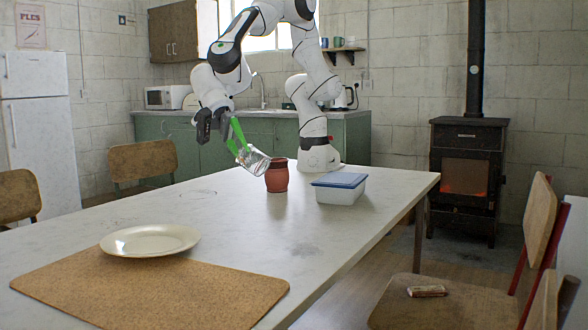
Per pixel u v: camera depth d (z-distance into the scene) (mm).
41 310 571
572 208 1179
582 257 1139
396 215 1013
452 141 2555
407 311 1074
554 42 2615
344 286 2131
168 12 4126
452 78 3050
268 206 1116
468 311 1054
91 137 4016
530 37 2695
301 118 1551
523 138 2845
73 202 3250
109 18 4046
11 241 854
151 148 1866
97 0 3899
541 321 367
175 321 547
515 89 2816
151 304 592
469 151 2484
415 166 3338
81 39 3804
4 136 2751
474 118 2649
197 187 1352
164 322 544
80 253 784
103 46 4026
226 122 1059
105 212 1078
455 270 2264
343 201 1102
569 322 1171
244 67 1124
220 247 826
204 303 596
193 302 599
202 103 1112
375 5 3269
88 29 3856
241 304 593
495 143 2413
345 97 3296
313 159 1550
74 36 3736
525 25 2697
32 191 1261
